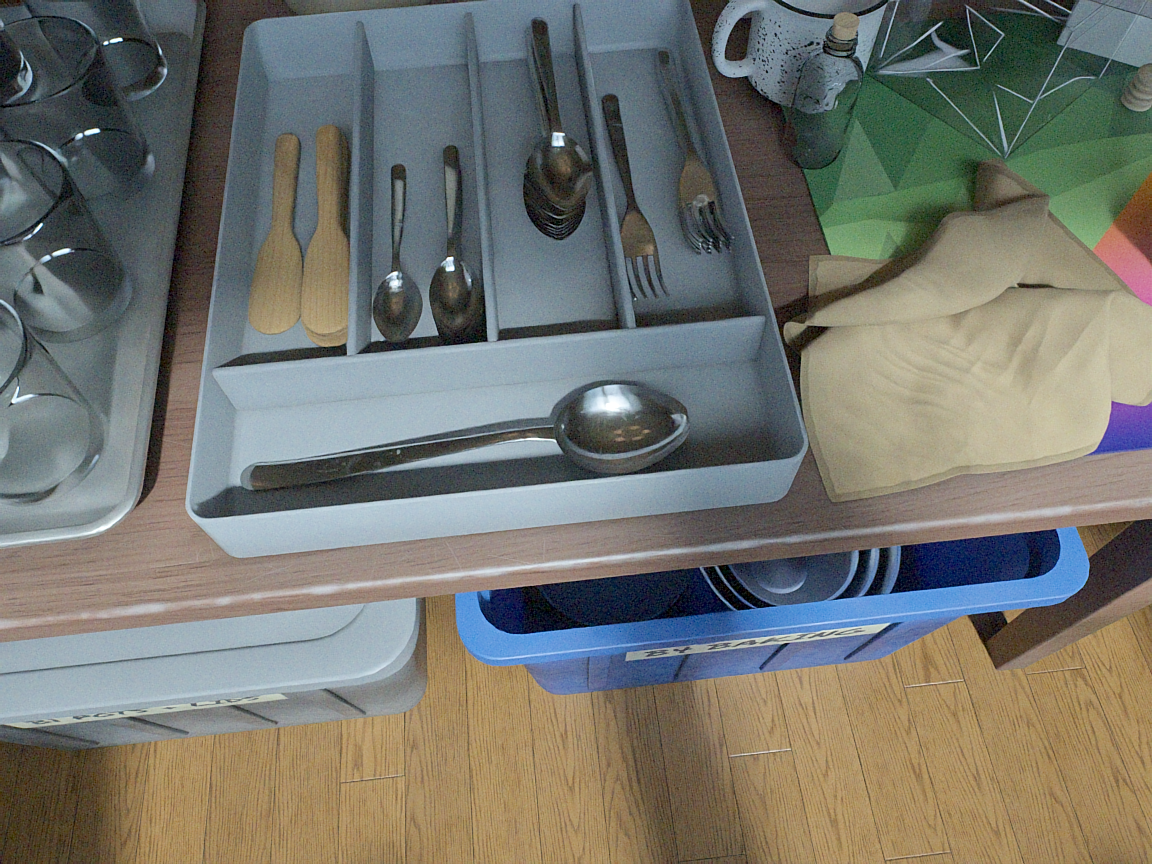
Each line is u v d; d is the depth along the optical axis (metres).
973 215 0.521
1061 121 0.612
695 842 1.072
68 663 0.786
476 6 0.615
